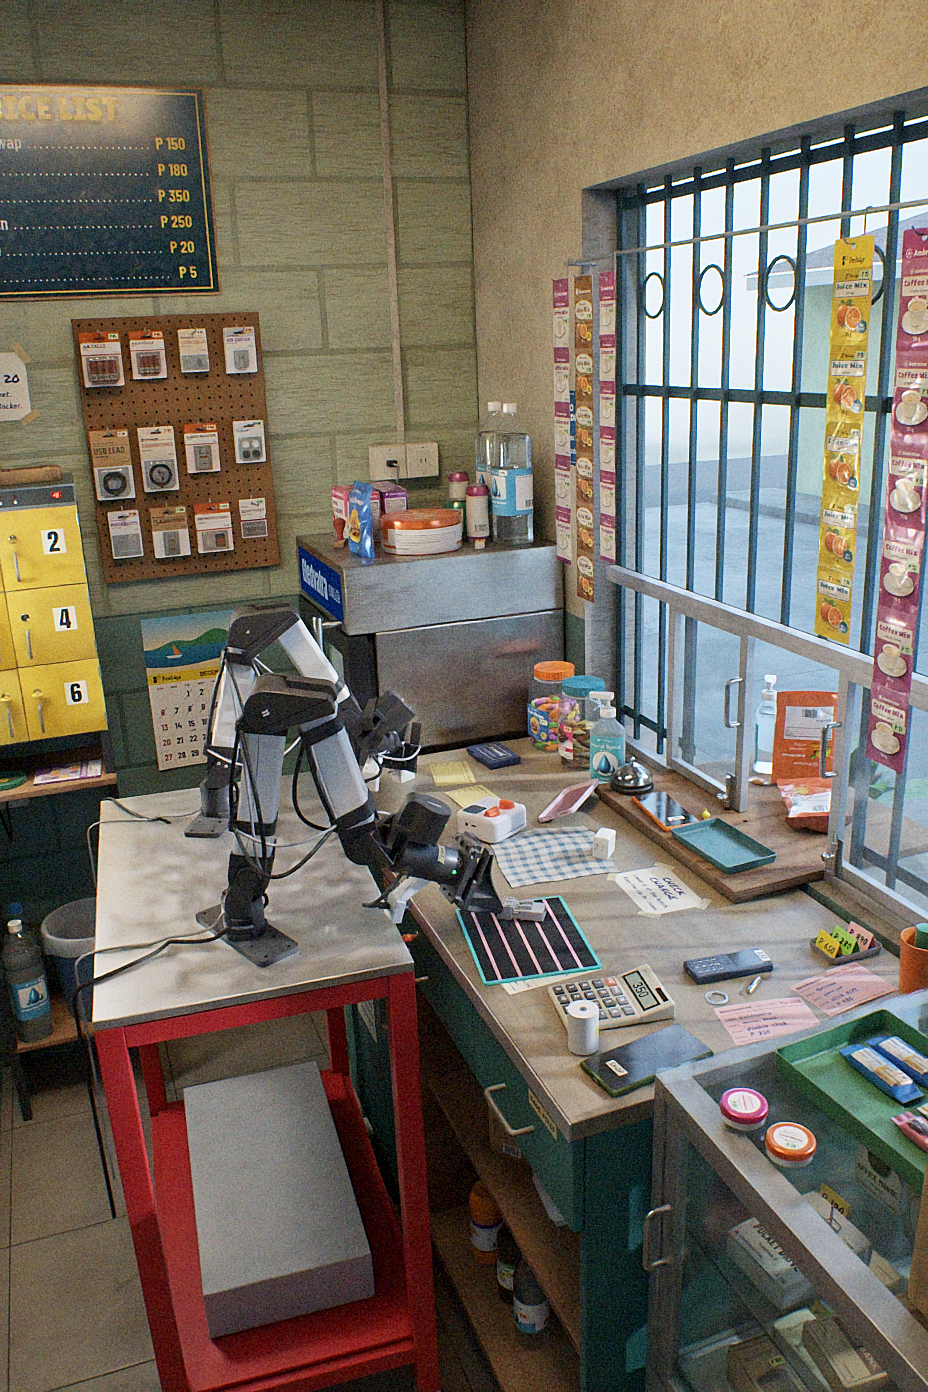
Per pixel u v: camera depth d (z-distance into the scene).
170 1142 2.274
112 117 2.359
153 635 2.711
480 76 2.538
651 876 1.861
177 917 1.718
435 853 1.631
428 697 2.449
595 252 2.213
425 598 2.381
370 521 2.372
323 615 2.552
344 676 2.411
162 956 1.607
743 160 1.864
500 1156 1.890
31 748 2.681
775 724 2.113
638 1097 1.319
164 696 2.763
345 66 2.506
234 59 2.418
